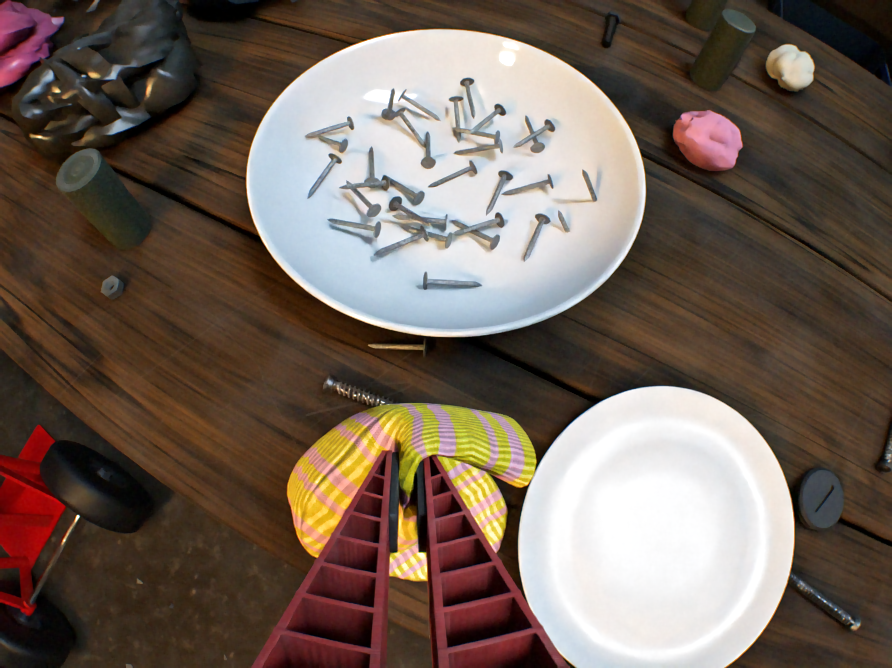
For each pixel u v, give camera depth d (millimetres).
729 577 228
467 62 321
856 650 216
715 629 218
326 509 149
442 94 329
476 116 328
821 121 375
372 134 319
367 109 320
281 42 365
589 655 211
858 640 218
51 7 401
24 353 261
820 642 219
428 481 125
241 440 253
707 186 333
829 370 283
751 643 207
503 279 280
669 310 292
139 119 302
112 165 319
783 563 225
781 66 361
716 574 228
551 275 273
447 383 270
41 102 257
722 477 248
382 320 230
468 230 284
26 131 272
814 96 388
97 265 286
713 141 312
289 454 252
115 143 301
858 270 315
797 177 344
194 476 244
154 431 251
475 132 310
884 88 416
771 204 330
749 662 217
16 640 641
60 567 882
